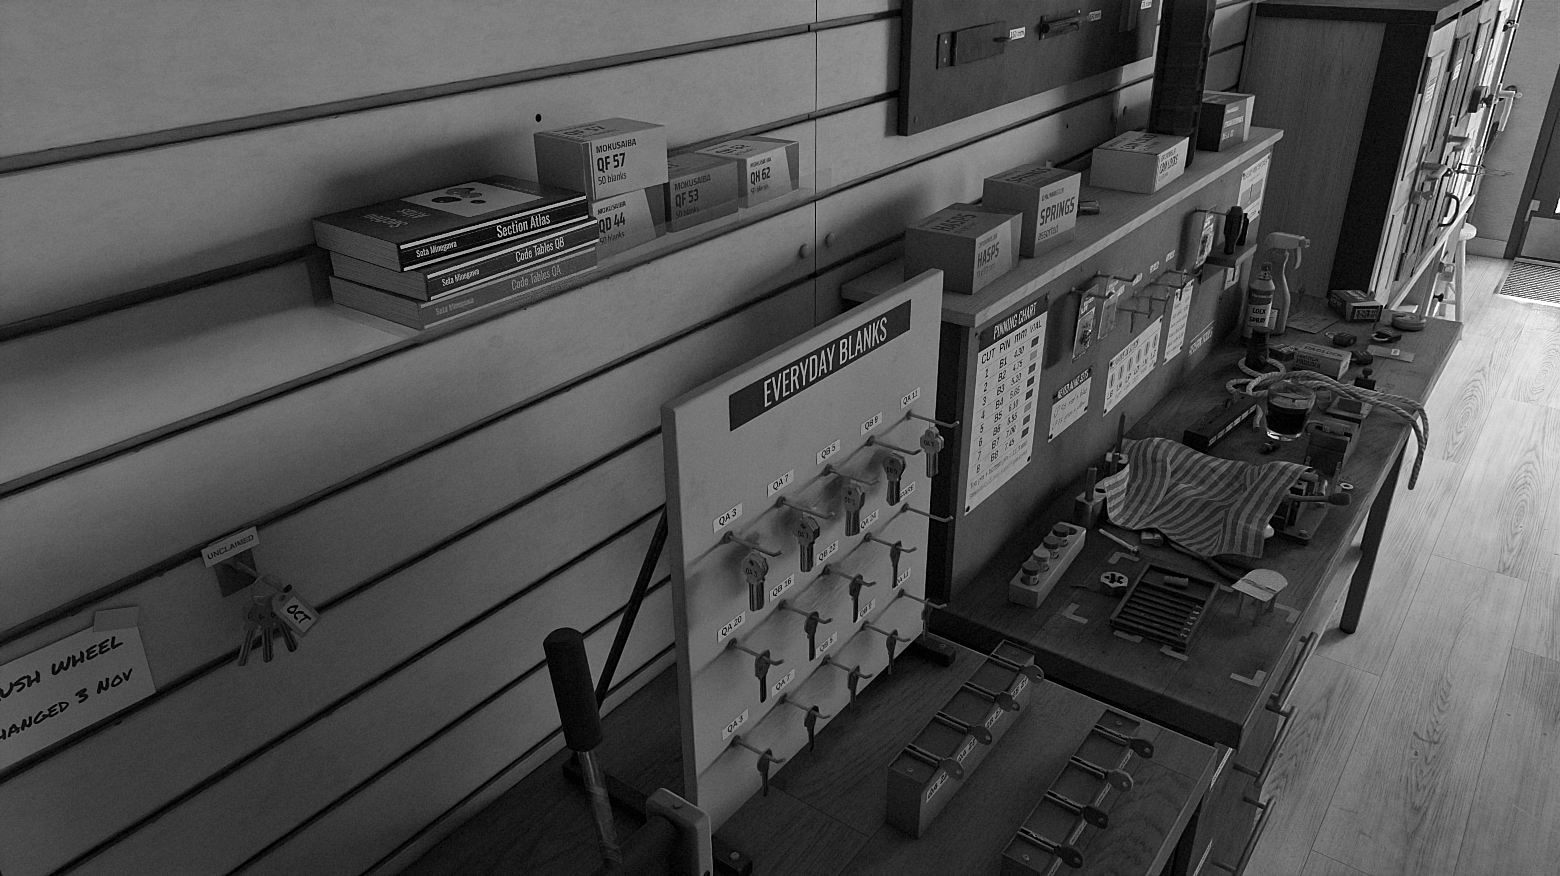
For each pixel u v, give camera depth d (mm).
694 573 965
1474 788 2408
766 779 1093
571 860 1111
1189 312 2177
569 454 1140
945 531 1528
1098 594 1585
